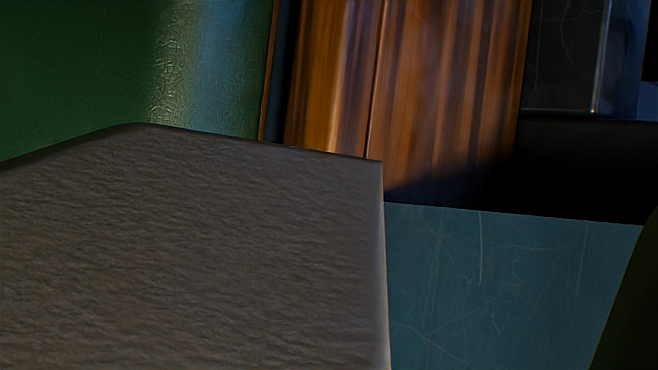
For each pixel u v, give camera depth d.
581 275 0.533
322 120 0.585
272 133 0.639
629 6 0.704
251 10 0.589
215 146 0.057
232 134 0.588
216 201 0.051
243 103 0.592
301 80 0.593
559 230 0.540
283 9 0.639
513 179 0.714
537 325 0.544
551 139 0.701
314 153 0.058
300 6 0.597
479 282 0.562
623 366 0.057
